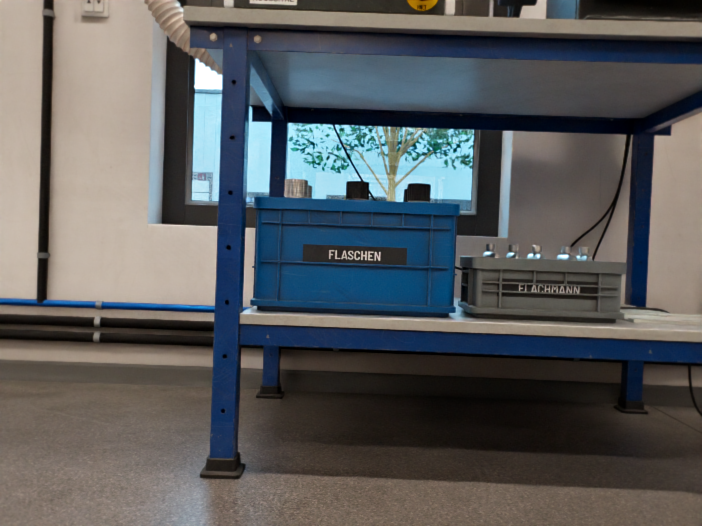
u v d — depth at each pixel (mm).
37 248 2043
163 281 2042
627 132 1942
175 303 2043
